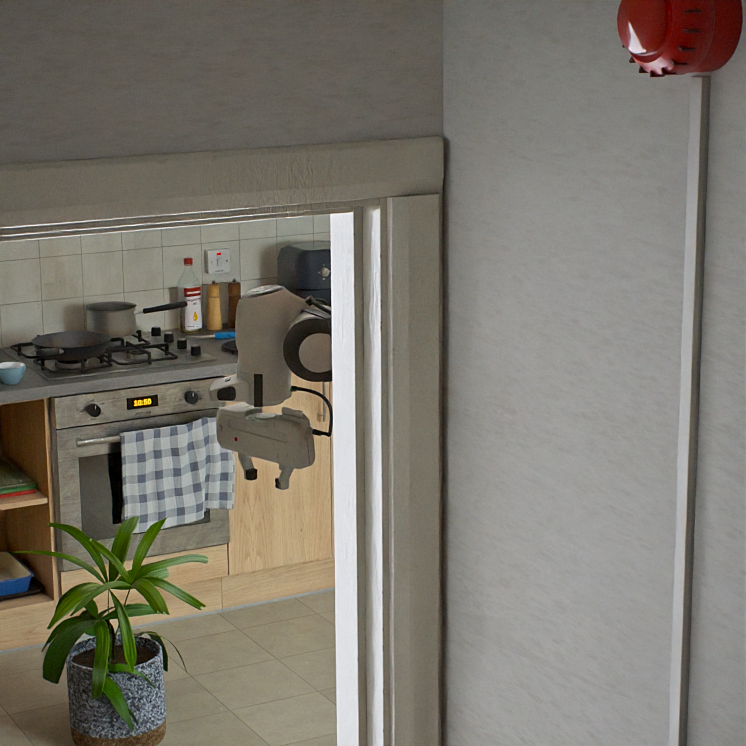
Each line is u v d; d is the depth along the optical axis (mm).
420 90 1946
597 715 1835
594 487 1791
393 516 2031
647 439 1702
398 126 1943
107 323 6126
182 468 5888
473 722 2066
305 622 6148
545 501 1874
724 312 1579
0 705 5491
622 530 1757
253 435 2888
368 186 1923
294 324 2767
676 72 1526
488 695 2028
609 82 1689
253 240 6589
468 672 2063
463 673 2074
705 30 1495
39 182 1749
